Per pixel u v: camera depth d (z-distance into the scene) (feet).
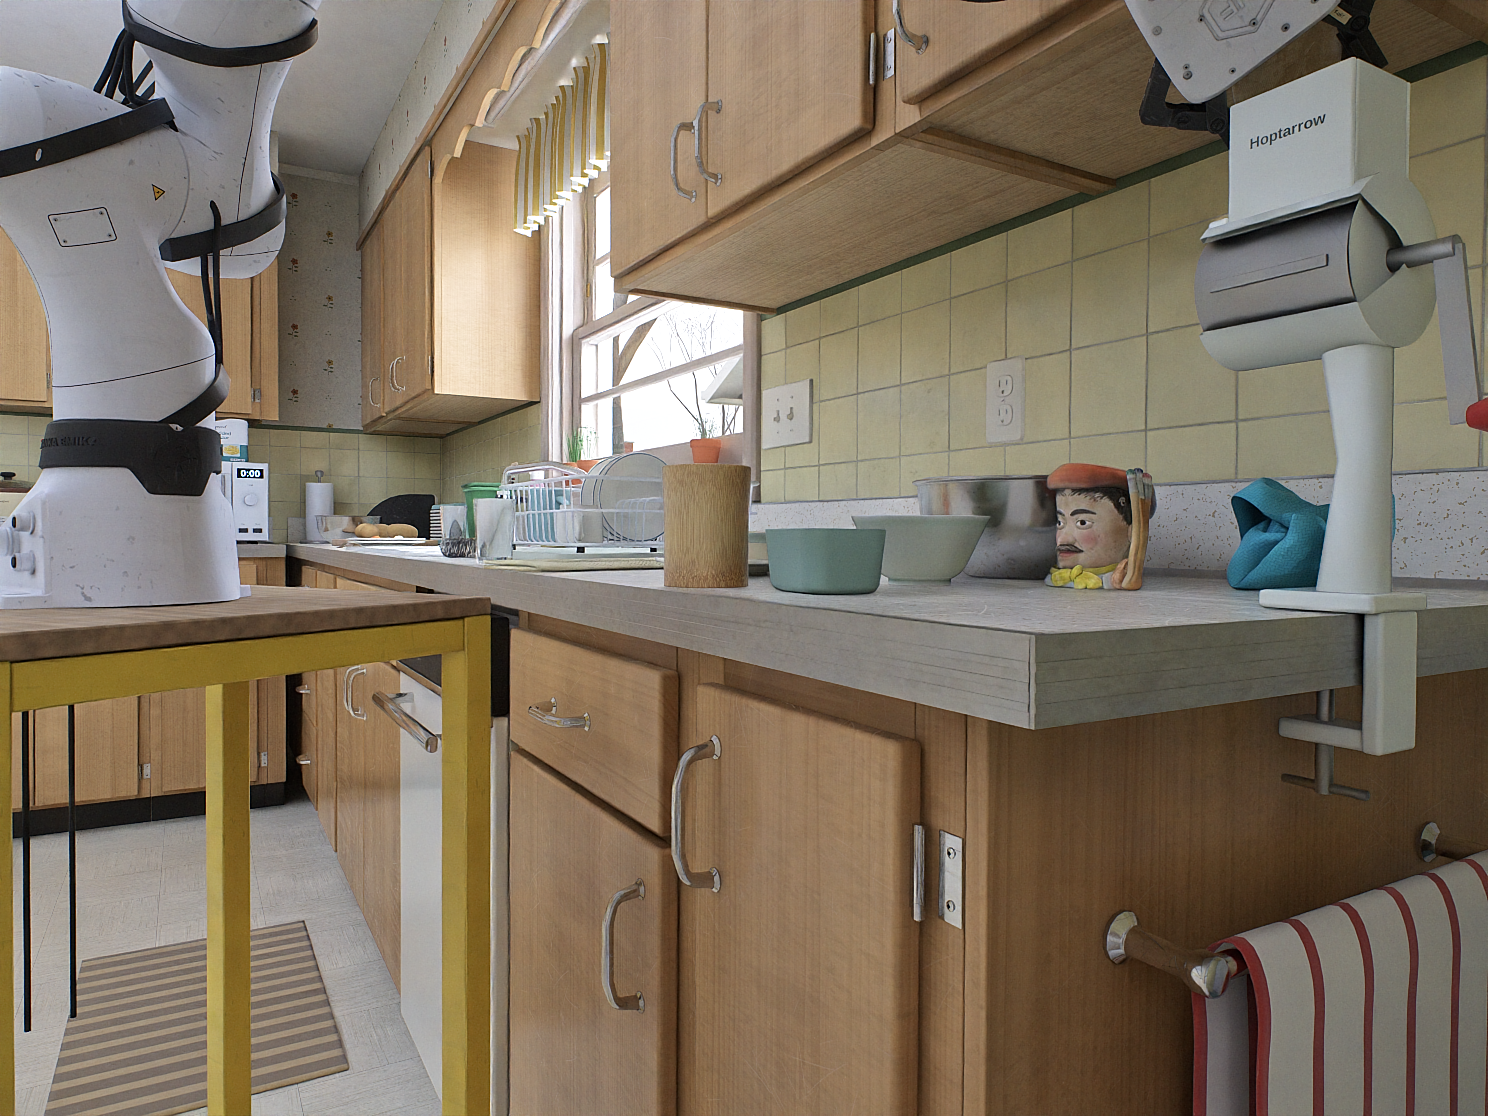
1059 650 1.371
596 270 9.477
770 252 4.684
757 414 6.009
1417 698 2.289
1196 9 1.906
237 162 2.527
